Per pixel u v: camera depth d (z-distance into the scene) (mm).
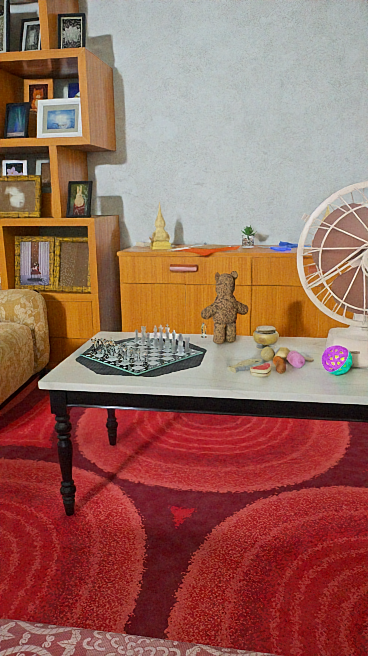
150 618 1188
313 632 1145
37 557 1394
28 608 1222
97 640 630
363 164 2715
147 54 2767
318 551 1404
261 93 2717
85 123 2481
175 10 2691
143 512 1587
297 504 1617
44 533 1493
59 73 2736
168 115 2825
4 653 616
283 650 1100
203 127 2809
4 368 2139
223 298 1724
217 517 1557
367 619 1178
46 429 2162
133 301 2658
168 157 2880
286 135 2746
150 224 2990
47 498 1667
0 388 2115
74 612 1208
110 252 2863
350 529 1494
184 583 1294
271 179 2814
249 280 2527
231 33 2672
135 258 2600
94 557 1391
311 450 1957
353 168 2729
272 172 2804
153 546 1432
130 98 2838
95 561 1376
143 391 1392
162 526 1518
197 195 2903
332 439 2042
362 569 1334
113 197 2989
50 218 2629
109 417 1983
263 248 2672
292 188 2806
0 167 2984
